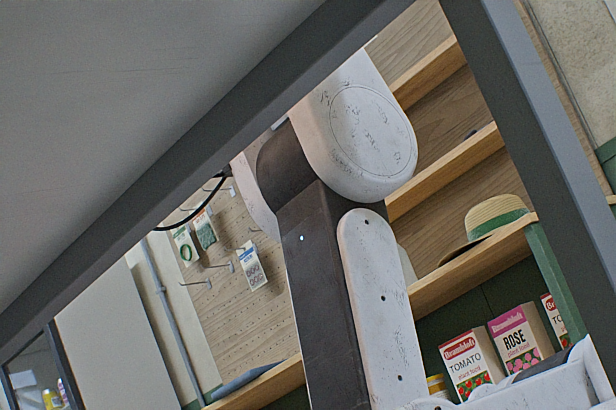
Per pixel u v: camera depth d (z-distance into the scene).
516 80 0.885
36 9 0.840
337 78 1.494
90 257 1.368
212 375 4.796
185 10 0.940
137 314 4.973
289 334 4.355
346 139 1.457
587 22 3.282
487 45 0.902
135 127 1.134
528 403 1.440
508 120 0.896
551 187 0.874
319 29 1.037
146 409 4.798
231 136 1.146
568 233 0.868
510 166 3.512
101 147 1.147
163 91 1.078
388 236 1.475
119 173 1.237
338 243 1.439
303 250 1.485
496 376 3.279
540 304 3.533
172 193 1.237
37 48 0.898
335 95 1.479
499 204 3.218
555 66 3.384
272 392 4.214
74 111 1.040
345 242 1.431
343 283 1.418
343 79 1.500
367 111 1.499
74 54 0.934
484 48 0.904
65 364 4.667
